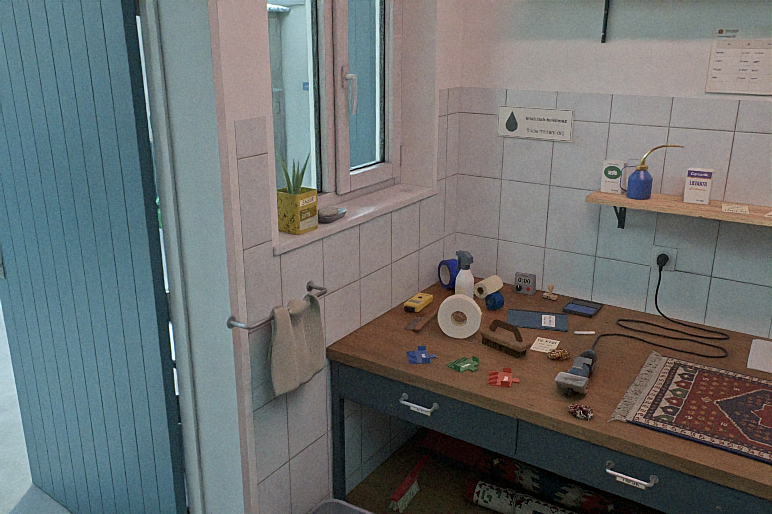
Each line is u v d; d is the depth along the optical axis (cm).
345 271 235.8
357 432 260.7
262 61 186.9
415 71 267.3
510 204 281.6
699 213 224.9
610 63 246.9
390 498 257.1
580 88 254.8
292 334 203.4
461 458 279.8
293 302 203.2
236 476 211.4
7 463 312.6
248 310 199.0
